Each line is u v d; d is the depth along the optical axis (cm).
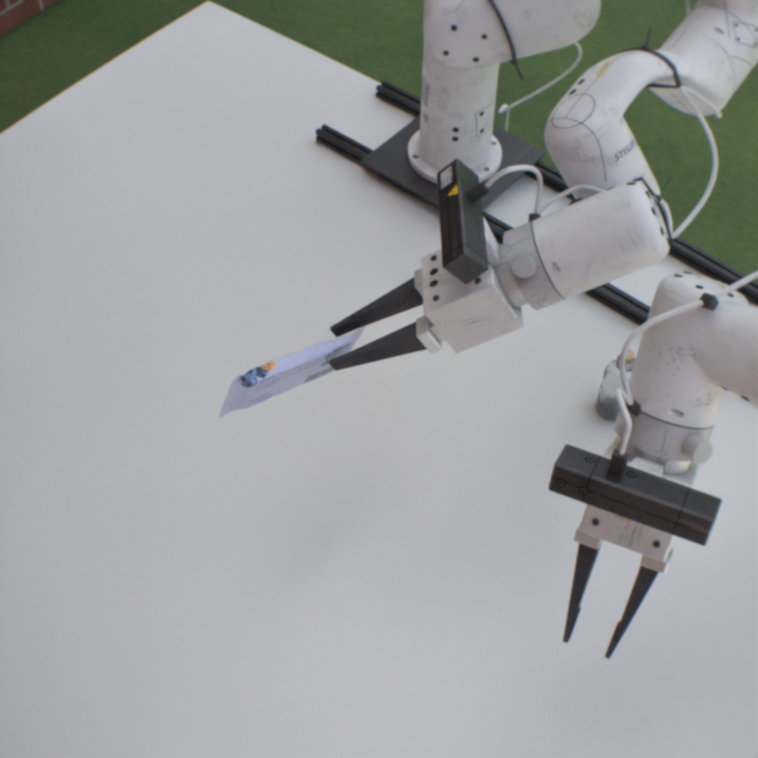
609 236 89.8
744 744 99.0
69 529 113.6
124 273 135.7
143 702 102.1
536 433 121.2
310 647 105.9
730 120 272.5
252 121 153.5
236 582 110.1
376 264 136.5
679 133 268.6
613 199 90.2
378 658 105.2
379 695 102.8
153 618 107.6
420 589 109.8
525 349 128.4
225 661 104.9
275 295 133.4
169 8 302.0
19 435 120.8
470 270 88.4
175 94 157.5
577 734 100.2
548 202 95.3
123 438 120.7
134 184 145.7
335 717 101.5
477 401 123.9
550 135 93.7
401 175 142.6
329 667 104.6
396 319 131.1
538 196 94.7
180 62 162.4
